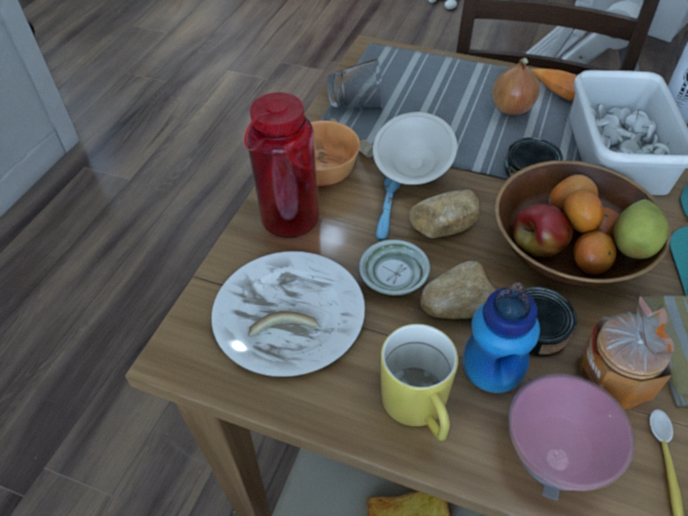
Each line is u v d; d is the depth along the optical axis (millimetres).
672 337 769
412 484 685
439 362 717
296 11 2835
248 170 2135
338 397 740
